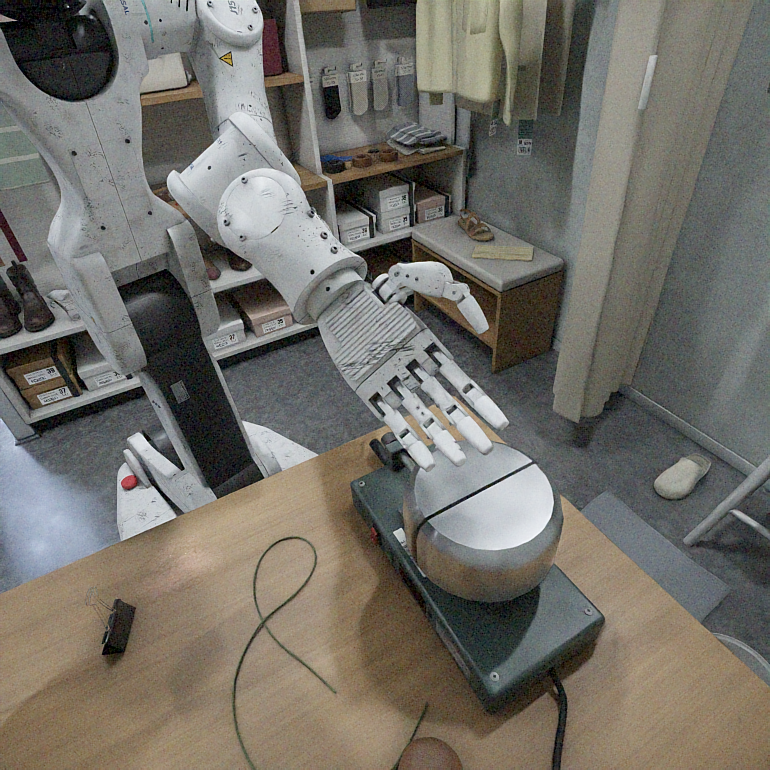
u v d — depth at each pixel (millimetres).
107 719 522
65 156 678
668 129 1181
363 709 515
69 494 1816
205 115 2091
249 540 681
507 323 2069
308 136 2106
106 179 728
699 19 1052
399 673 539
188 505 1092
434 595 553
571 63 1741
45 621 609
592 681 522
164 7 677
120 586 639
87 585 643
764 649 1274
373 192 2344
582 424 1935
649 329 1779
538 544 459
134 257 815
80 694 542
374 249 2839
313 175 2165
